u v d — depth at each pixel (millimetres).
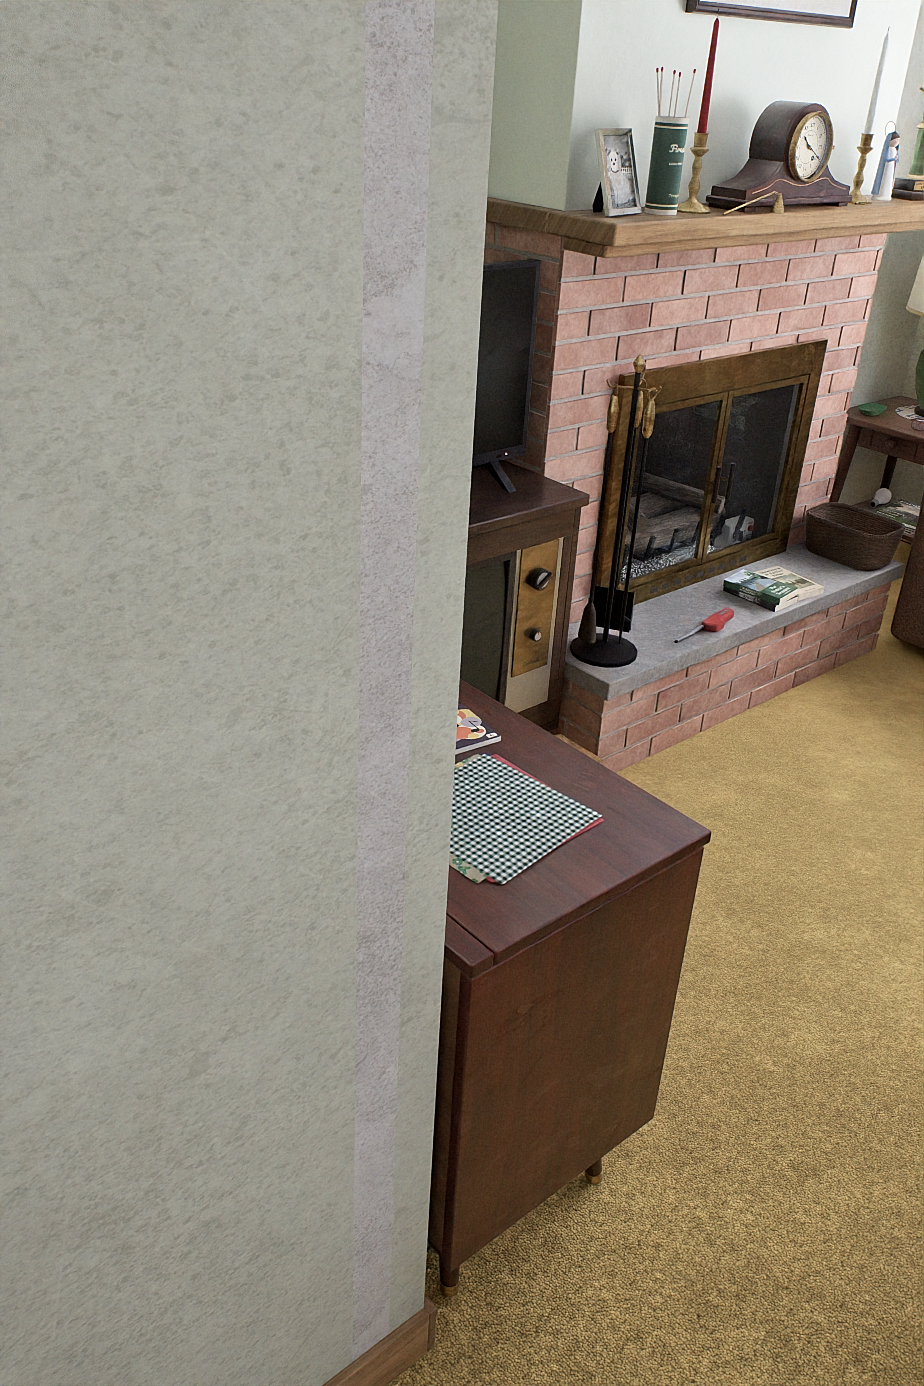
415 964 1252
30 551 774
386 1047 1278
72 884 907
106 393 765
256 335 822
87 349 745
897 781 2991
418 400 942
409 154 845
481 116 873
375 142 823
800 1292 1725
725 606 3175
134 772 903
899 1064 2133
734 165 2788
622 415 2802
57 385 742
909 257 4139
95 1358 1159
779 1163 1926
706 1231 1807
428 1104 1383
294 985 1133
